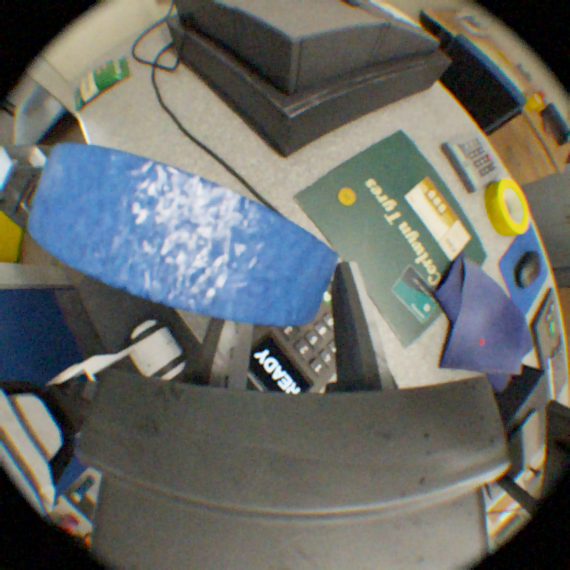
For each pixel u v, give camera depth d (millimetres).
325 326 209
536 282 356
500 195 314
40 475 146
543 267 358
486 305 325
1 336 512
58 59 224
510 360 304
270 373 175
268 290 51
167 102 323
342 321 77
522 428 250
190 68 325
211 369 56
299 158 334
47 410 261
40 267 977
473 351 336
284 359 183
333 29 145
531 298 354
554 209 905
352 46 180
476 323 329
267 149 332
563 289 898
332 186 332
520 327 313
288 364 183
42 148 734
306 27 141
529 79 597
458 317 325
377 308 338
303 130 276
